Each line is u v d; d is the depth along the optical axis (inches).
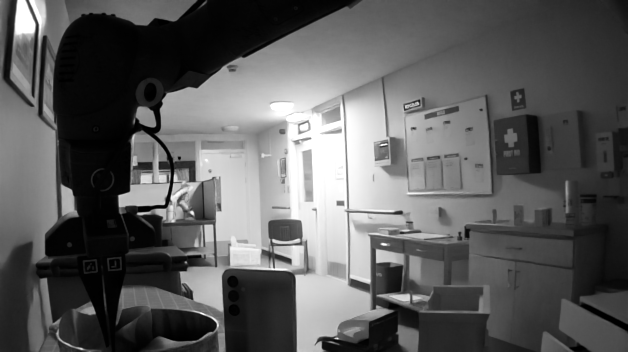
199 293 216.94
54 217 90.68
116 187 17.06
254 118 286.43
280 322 17.48
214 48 20.06
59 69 16.18
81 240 19.05
